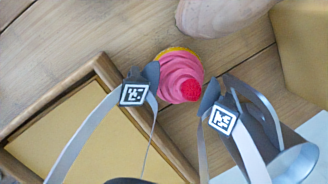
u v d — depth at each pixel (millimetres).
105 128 201
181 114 250
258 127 201
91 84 176
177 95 161
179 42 206
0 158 186
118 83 176
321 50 157
